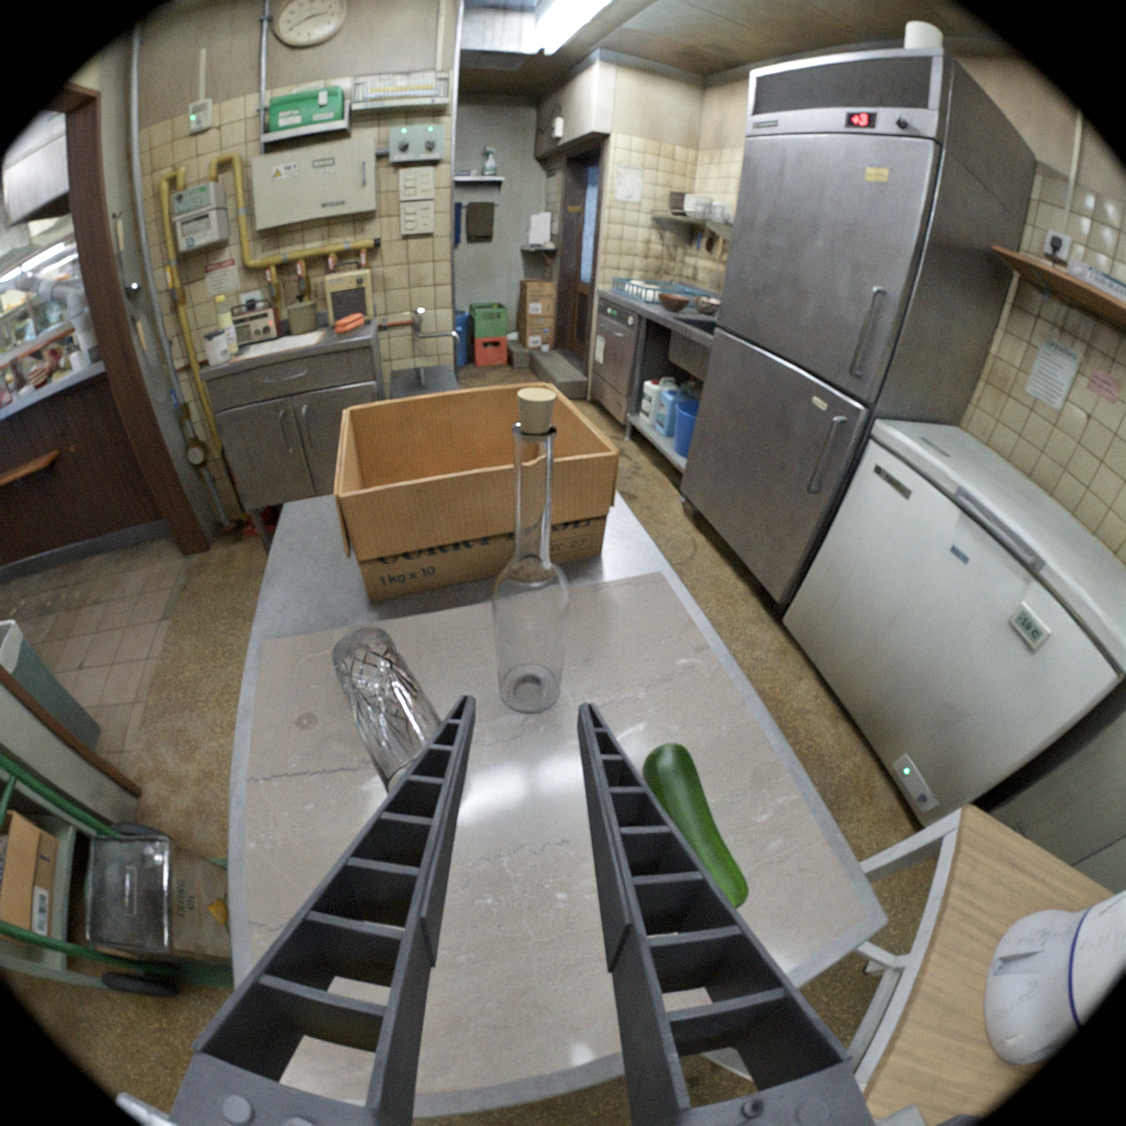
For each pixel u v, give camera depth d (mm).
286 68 726
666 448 2214
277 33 590
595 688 439
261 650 436
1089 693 484
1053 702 572
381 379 1568
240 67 645
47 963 297
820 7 606
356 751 367
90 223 664
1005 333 887
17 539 1294
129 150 654
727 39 1085
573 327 3374
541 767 373
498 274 3385
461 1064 183
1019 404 920
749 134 977
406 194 1216
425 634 476
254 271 1223
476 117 2371
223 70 623
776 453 1369
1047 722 582
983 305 835
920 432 971
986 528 741
